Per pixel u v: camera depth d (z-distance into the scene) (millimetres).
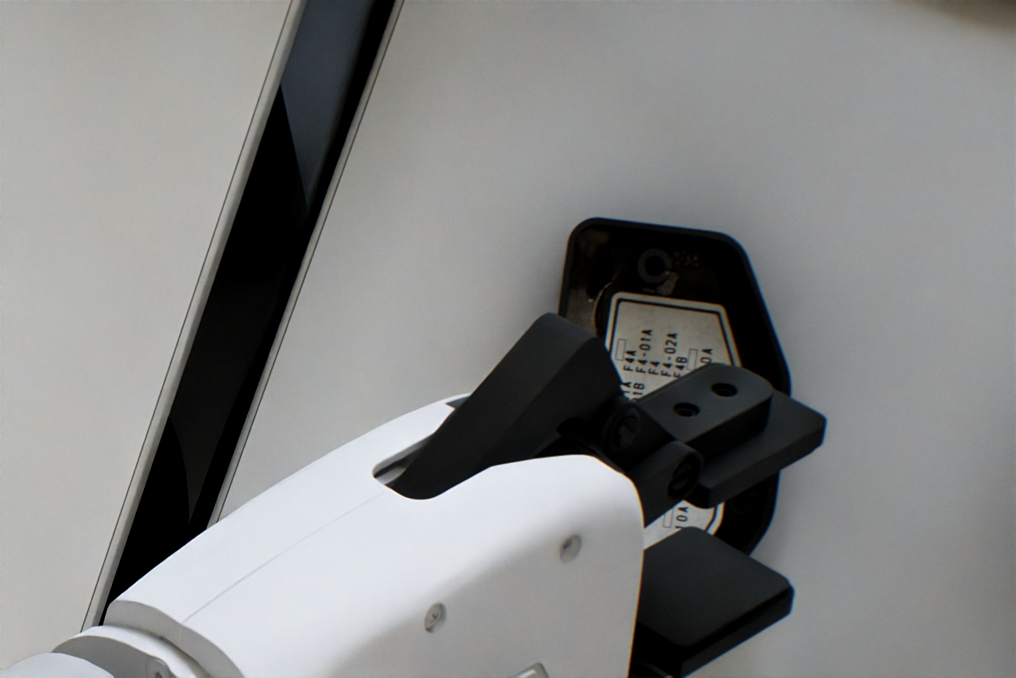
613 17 810
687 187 809
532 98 813
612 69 811
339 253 820
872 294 804
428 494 531
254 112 796
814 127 805
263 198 1175
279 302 1504
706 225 809
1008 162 800
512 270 815
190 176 798
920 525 804
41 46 801
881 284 804
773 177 807
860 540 806
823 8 804
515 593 519
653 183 810
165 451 1109
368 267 819
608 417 549
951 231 802
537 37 813
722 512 807
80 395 802
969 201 801
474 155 815
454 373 817
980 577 803
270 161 1101
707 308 806
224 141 797
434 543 512
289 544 514
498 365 539
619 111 811
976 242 801
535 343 538
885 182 803
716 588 614
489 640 520
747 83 807
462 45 815
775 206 807
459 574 509
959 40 801
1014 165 800
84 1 800
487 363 816
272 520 521
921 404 803
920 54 802
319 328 821
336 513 520
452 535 514
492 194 815
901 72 802
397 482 535
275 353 822
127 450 801
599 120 811
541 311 814
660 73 809
